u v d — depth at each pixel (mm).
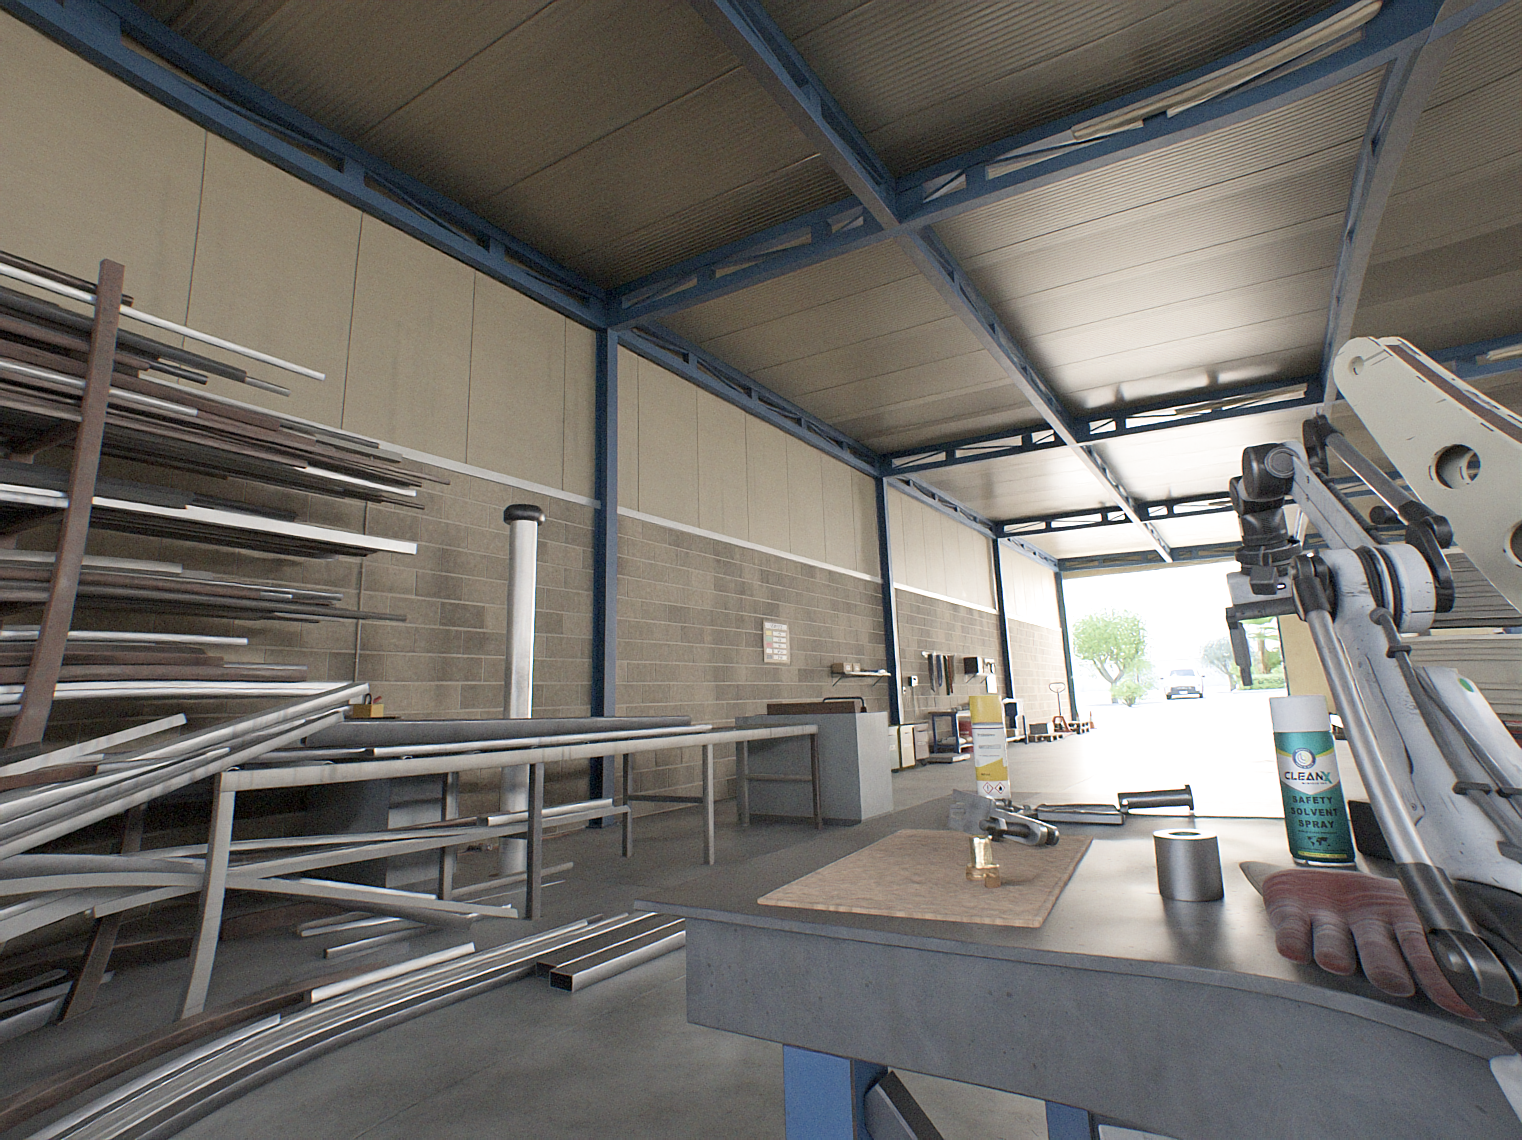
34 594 3156
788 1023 774
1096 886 823
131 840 3015
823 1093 743
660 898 846
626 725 4653
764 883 900
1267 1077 568
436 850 4486
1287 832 901
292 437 4157
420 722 3518
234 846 2849
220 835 2661
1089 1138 1404
